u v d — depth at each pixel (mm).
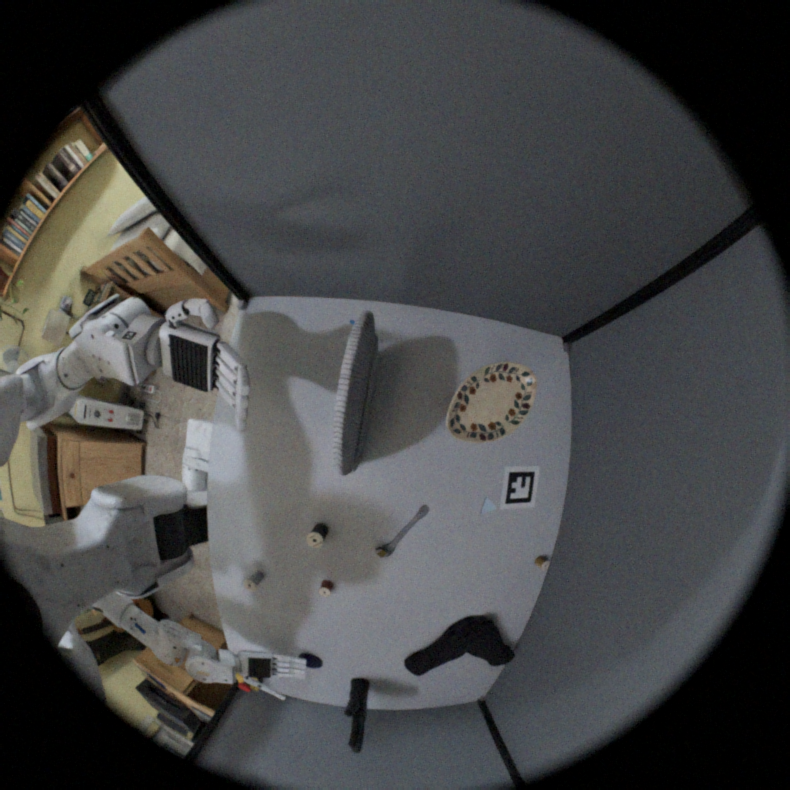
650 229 127
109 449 744
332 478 434
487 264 331
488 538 414
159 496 296
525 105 77
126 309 173
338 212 265
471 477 439
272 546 401
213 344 223
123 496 220
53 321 329
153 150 86
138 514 235
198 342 213
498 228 252
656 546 146
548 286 339
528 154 131
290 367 472
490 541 413
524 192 182
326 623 365
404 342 487
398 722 216
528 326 495
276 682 292
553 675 162
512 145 128
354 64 63
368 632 363
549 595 344
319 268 398
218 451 435
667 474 175
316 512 420
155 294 1030
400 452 446
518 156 139
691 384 149
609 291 284
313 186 218
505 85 63
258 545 400
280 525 412
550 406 469
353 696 242
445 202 231
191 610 860
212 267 353
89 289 581
